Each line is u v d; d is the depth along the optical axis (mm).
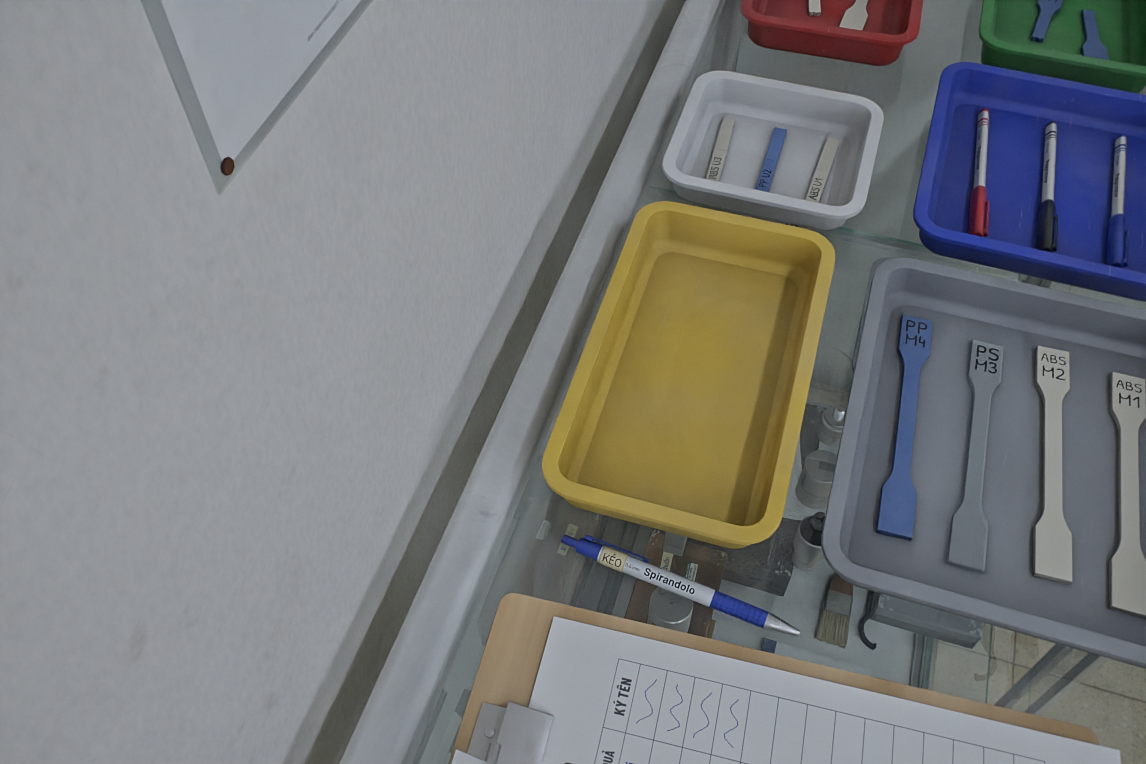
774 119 795
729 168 761
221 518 386
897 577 527
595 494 553
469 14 500
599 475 597
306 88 367
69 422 287
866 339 625
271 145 354
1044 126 788
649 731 505
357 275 450
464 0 489
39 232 257
